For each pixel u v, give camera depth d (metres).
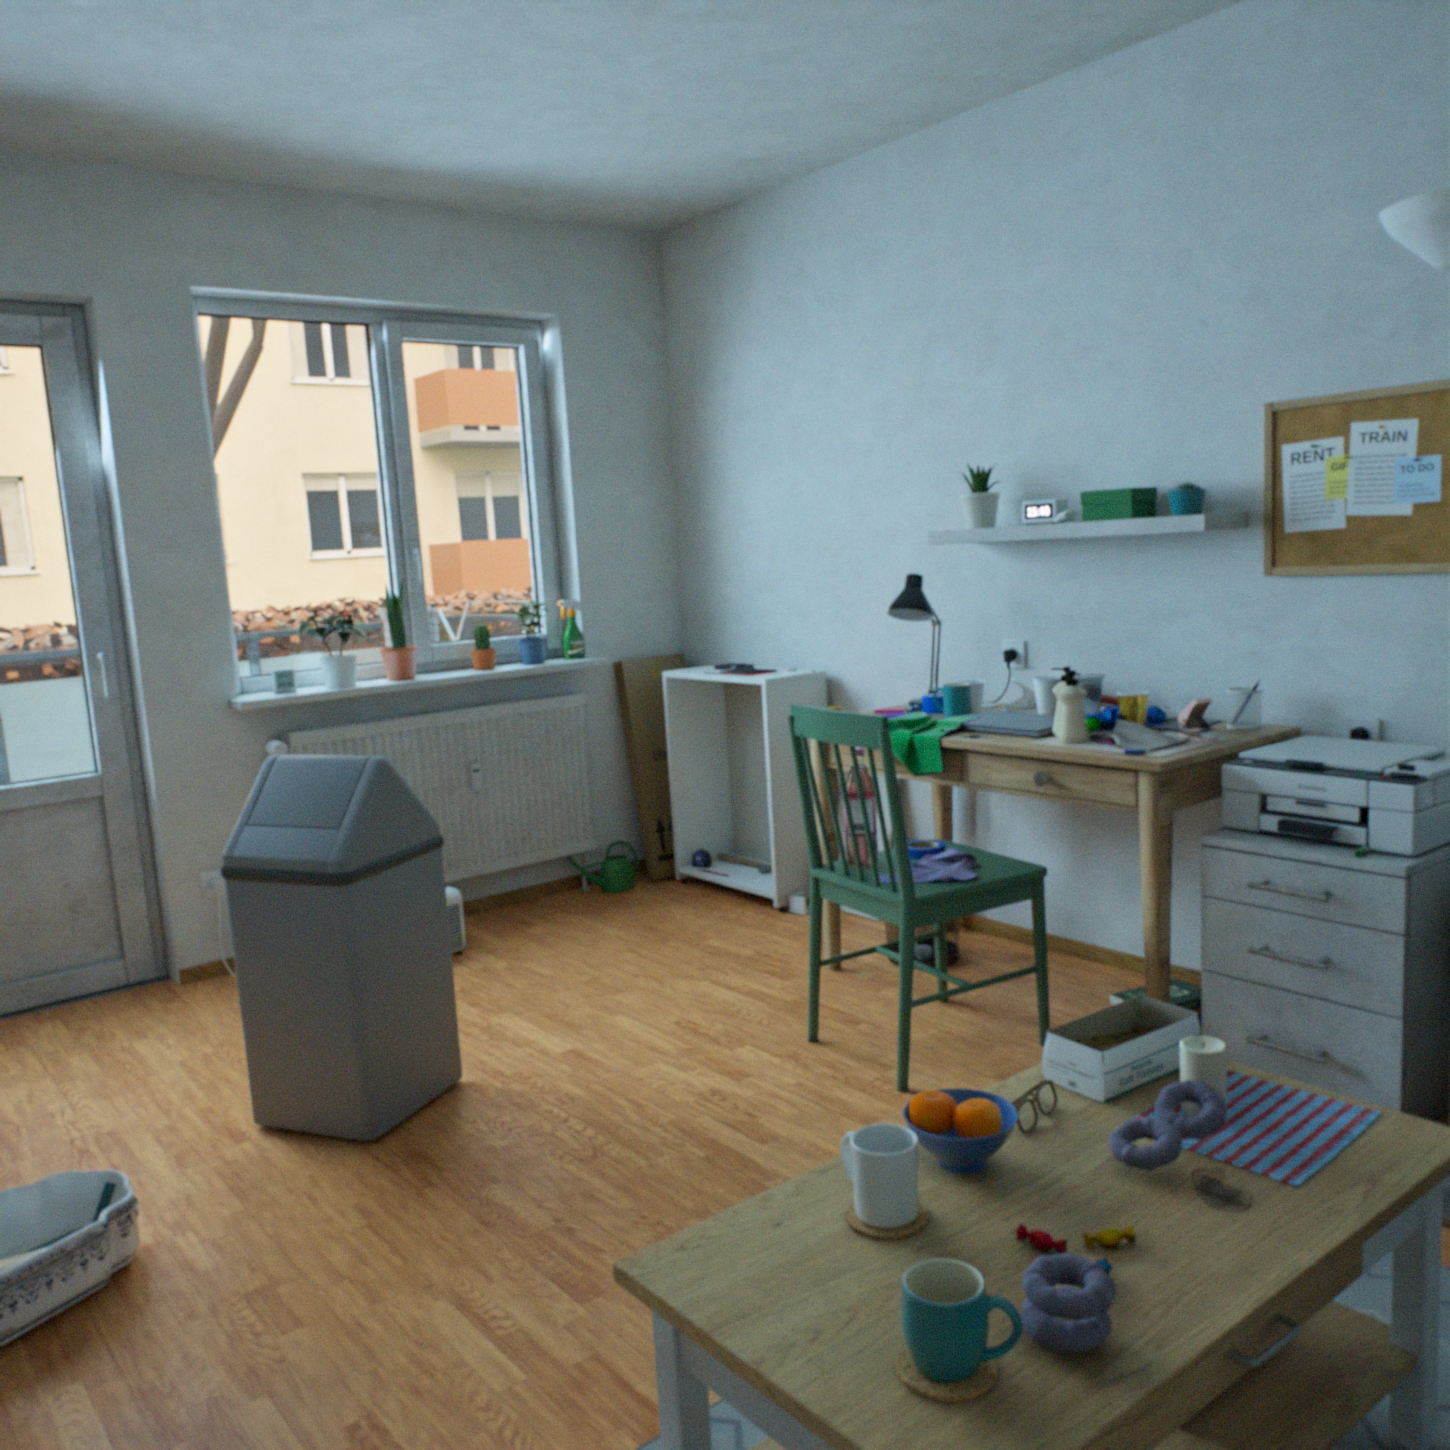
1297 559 3.069
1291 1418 1.583
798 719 3.084
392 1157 2.745
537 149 3.787
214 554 3.960
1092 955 3.713
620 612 4.915
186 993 3.909
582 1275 2.254
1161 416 3.317
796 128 3.734
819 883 3.186
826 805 3.683
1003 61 3.297
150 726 3.883
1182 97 3.154
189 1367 2.057
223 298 4.031
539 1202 2.517
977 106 3.634
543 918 4.493
